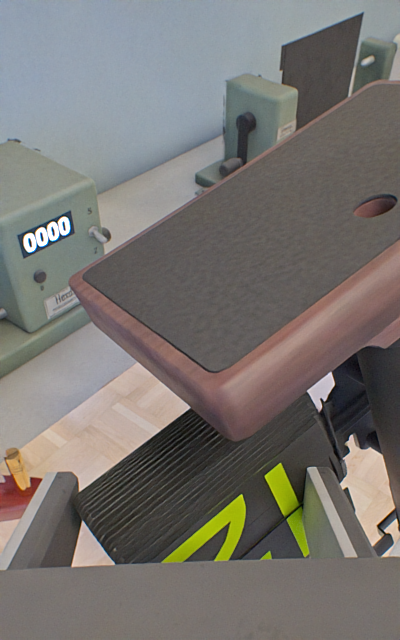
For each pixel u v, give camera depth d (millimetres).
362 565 116
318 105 1009
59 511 153
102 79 869
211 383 107
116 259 159
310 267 125
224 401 108
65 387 652
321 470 178
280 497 177
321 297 116
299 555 196
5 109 768
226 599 106
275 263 131
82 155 902
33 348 671
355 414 201
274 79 1221
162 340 123
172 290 137
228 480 163
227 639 98
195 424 165
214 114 1113
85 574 111
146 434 609
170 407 638
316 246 130
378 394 165
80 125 874
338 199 143
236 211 157
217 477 160
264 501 174
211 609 104
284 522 183
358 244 125
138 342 129
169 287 138
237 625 101
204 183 991
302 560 116
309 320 112
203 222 158
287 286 122
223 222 154
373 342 127
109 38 847
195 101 1054
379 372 157
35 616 101
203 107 1079
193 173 1031
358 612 104
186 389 119
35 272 626
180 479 157
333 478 173
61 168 644
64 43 794
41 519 147
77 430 608
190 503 158
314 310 114
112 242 862
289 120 863
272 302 120
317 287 118
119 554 151
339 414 200
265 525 179
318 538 163
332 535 146
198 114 1076
